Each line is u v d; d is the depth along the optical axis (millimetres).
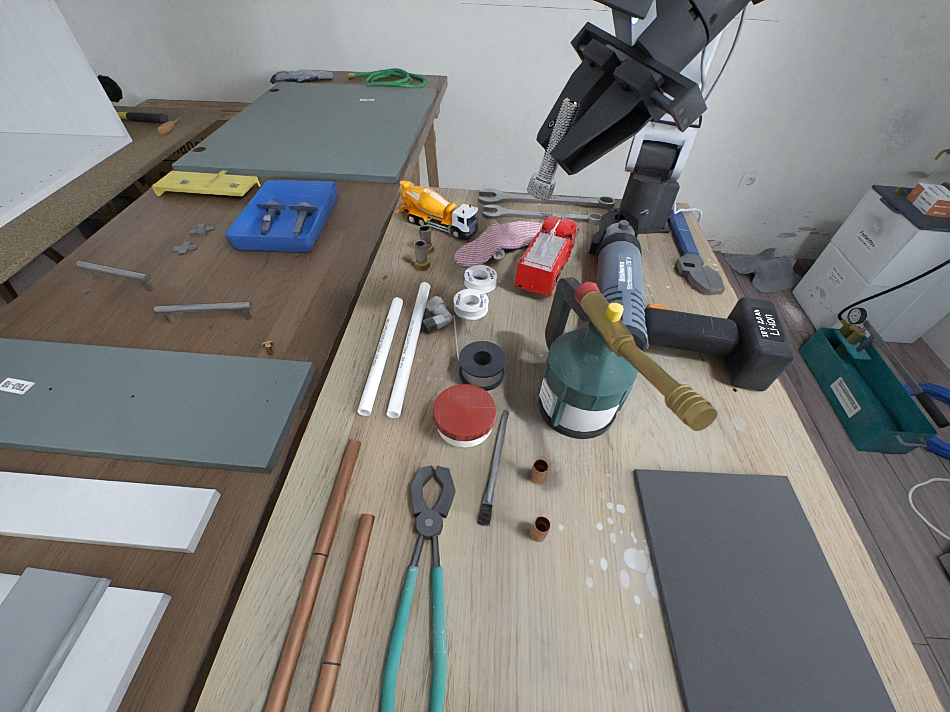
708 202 2044
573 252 719
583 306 412
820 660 333
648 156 677
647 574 381
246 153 1101
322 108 1336
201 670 392
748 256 2222
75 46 1041
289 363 622
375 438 469
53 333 676
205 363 618
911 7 1429
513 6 1532
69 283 761
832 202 1988
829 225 2078
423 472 432
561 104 350
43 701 358
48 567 444
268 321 705
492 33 1600
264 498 503
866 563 390
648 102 303
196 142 1793
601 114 318
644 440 475
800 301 1958
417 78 1621
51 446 521
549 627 352
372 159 1091
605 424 470
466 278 638
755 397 519
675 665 333
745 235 2161
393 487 431
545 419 485
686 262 682
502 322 599
